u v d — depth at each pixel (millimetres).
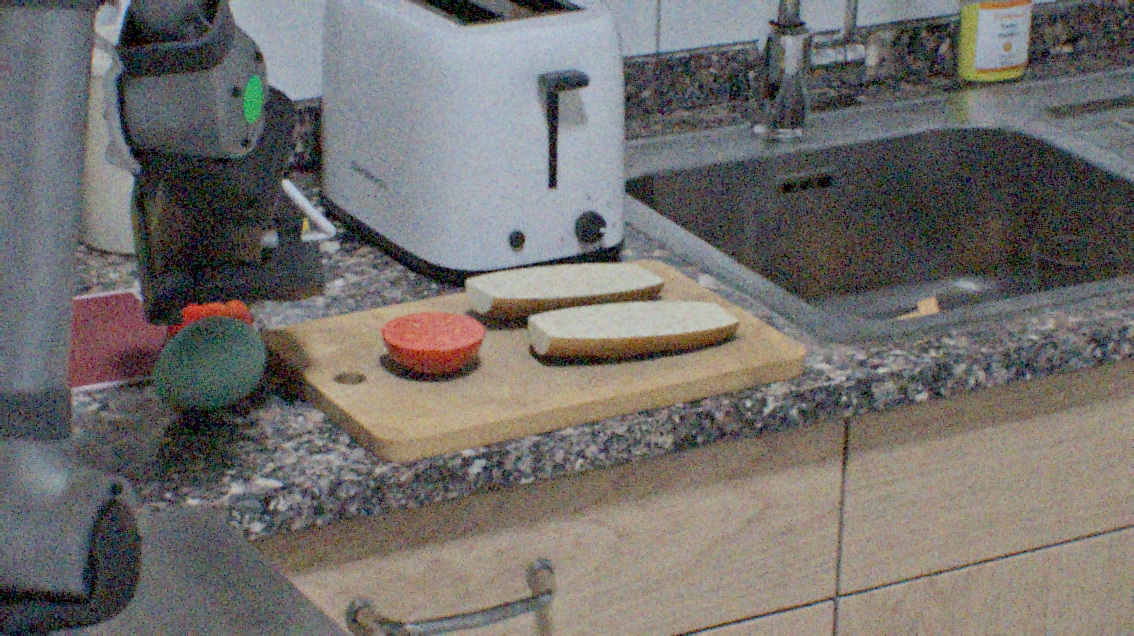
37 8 1242
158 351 1823
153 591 1450
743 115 2360
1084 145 2288
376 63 1969
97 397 1755
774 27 2259
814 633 1898
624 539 1789
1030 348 1875
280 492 1627
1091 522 1990
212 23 1401
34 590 1262
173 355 1708
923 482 1898
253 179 1475
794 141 2282
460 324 1769
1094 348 1904
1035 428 1931
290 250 1665
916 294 2368
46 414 1264
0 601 1312
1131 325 1913
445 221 1934
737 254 2274
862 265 2340
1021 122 2346
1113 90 2442
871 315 2340
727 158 2243
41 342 1261
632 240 2054
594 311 1808
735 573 1844
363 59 1987
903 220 2346
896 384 1828
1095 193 2250
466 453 1683
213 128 1409
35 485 1257
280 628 1413
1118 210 2226
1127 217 2217
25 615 1266
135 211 1661
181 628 1411
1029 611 1991
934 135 2335
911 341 1871
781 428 1794
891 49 2459
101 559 1256
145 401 1751
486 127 1905
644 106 2354
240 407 1744
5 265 1254
